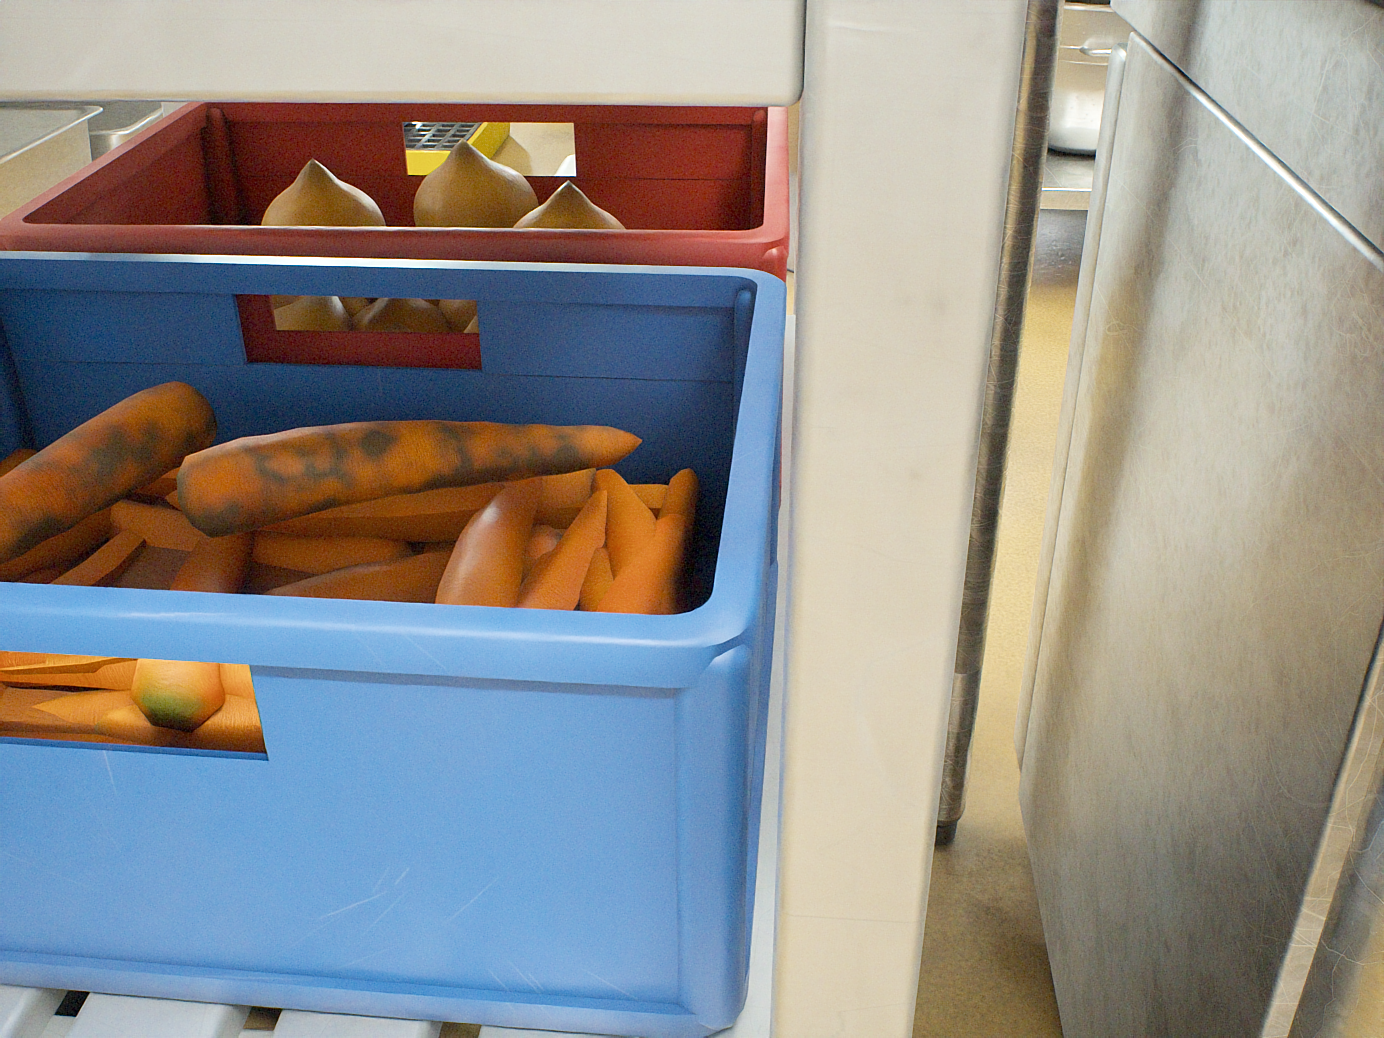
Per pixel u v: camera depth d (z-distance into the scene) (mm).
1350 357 488
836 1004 328
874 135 225
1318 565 512
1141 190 794
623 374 606
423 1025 426
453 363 659
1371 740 477
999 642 1469
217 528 491
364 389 623
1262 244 585
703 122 855
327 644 353
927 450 253
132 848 404
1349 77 496
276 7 227
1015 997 1055
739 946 400
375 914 407
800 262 239
